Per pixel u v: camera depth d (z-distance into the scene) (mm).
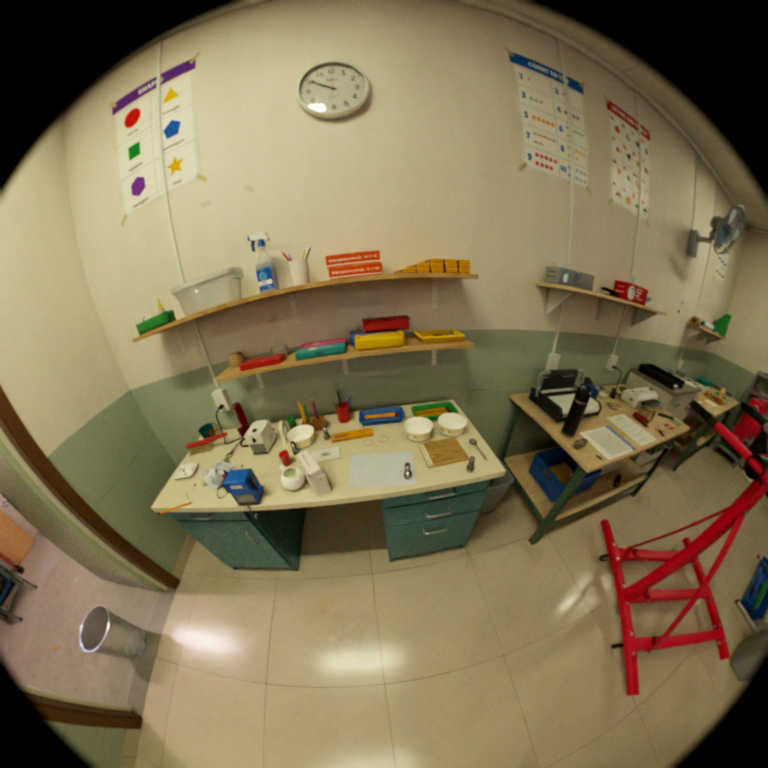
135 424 985
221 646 787
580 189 623
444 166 620
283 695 636
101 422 739
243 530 894
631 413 1025
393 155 586
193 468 889
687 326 1096
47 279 325
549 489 1253
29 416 339
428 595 1063
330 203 686
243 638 848
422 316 1012
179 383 1007
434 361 1146
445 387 1245
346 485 809
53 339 430
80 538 570
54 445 457
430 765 377
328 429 1112
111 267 573
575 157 519
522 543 1227
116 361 837
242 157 496
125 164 318
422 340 934
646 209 600
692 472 1241
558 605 865
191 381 1016
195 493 788
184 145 382
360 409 1261
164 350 890
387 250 828
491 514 1445
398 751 442
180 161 421
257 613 977
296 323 959
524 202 703
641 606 666
